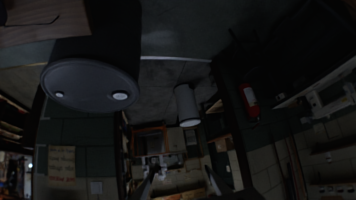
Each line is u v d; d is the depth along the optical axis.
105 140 0.858
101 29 0.426
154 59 1.404
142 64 1.441
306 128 1.173
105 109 0.689
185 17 0.988
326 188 0.806
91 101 0.580
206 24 1.077
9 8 0.114
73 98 0.521
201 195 3.447
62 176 0.646
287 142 1.268
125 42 0.502
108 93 0.550
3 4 0.102
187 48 1.331
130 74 0.513
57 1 0.155
